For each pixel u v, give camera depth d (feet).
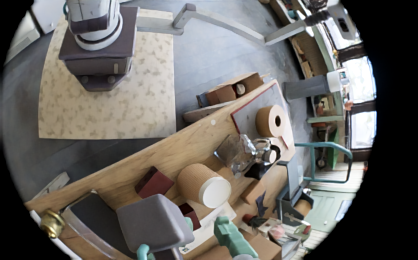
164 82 1.938
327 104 6.543
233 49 5.378
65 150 2.981
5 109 1.969
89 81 1.443
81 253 0.714
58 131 1.351
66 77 1.442
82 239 0.794
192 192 1.062
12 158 1.945
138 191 0.998
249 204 1.459
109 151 3.487
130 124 1.730
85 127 1.511
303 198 1.656
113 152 3.525
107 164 3.420
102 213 0.956
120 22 1.005
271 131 1.506
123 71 1.435
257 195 1.503
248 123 1.634
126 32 1.101
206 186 0.987
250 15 6.266
